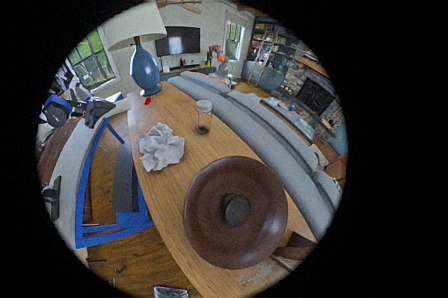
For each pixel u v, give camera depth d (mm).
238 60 2476
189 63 2043
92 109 203
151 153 253
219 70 1556
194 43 1530
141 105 451
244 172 205
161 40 1211
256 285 68
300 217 141
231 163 196
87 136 308
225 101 427
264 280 71
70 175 197
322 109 1168
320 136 1250
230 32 1555
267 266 93
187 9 784
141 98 506
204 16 1007
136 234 669
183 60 1793
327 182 136
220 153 272
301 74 1189
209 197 196
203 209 179
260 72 2355
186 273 109
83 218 578
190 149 283
